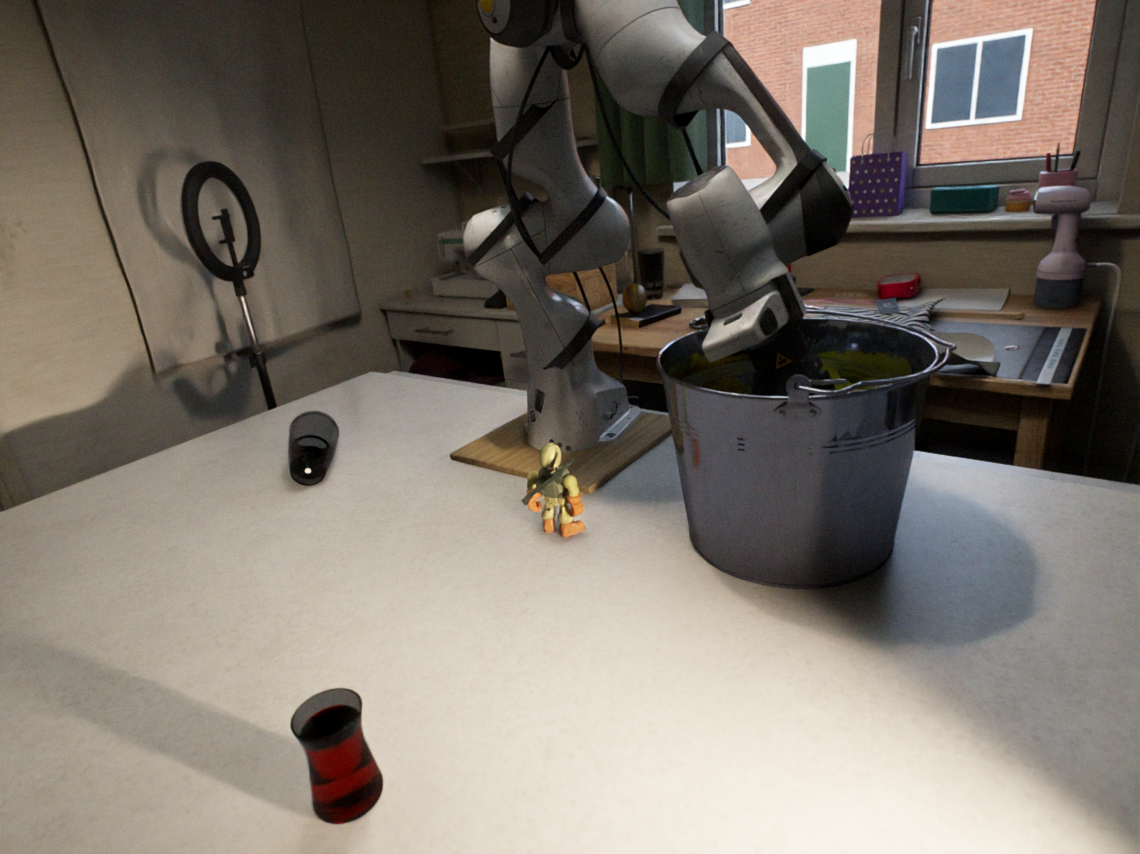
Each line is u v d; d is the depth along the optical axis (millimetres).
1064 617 696
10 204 1831
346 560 941
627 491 1036
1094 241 1754
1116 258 1740
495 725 644
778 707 628
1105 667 632
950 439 2126
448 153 2928
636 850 518
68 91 1850
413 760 617
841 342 906
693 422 760
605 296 2293
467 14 2646
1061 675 629
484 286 2580
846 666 666
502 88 963
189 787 617
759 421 699
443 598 837
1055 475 954
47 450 1974
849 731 596
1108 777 533
